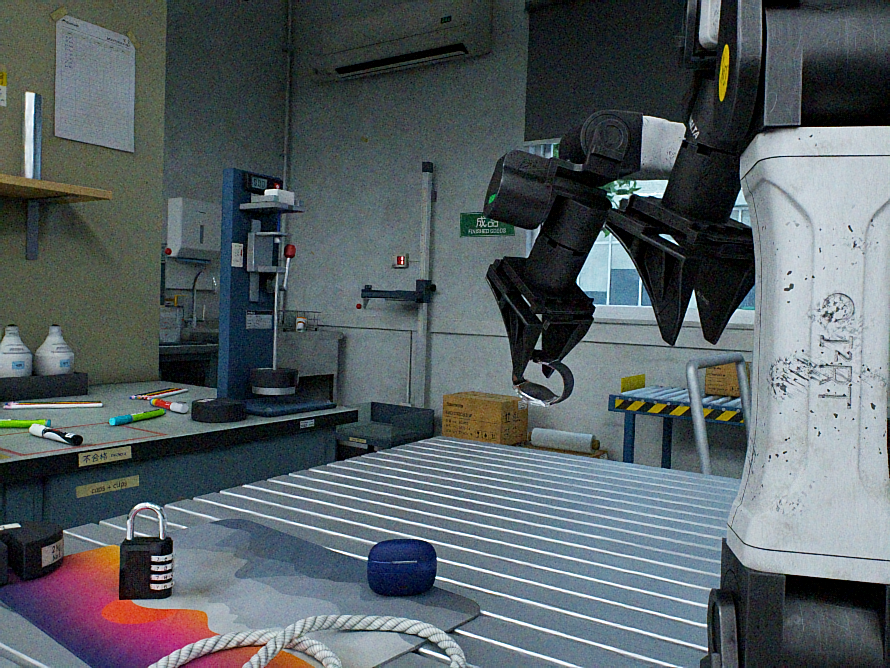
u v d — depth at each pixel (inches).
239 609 24.97
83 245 72.64
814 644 12.16
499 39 159.62
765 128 12.75
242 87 182.88
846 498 12.22
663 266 23.35
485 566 30.29
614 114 28.44
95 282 73.86
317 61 189.83
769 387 12.96
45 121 69.01
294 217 194.85
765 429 13.08
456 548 32.65
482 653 22.67
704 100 22.63
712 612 13.99
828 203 12.46
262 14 187.06
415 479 44.93
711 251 23.22
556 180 28.68
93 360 74.07
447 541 33.32
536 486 44.42
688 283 22.86
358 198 182.36
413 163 172.81
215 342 151.72
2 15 65.46
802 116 13.05
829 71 12.51
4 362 61.79
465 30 154.32
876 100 12.60
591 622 25.58
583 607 26.46
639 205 24.57
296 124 194.21
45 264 69.65
